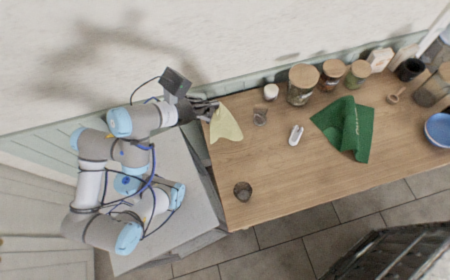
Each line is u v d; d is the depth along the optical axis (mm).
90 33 685
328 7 848
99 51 744
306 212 1764
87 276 1460
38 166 1237
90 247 1557
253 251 1667
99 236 555
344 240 1683
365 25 988
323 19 892
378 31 1047
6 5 566
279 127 1042
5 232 1050
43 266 1188
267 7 776
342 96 1100
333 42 1027
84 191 569
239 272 1616
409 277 872
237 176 958
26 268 1099
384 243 1333
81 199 570
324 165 968
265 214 896
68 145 1134
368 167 961
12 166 1170
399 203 1777
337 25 942
